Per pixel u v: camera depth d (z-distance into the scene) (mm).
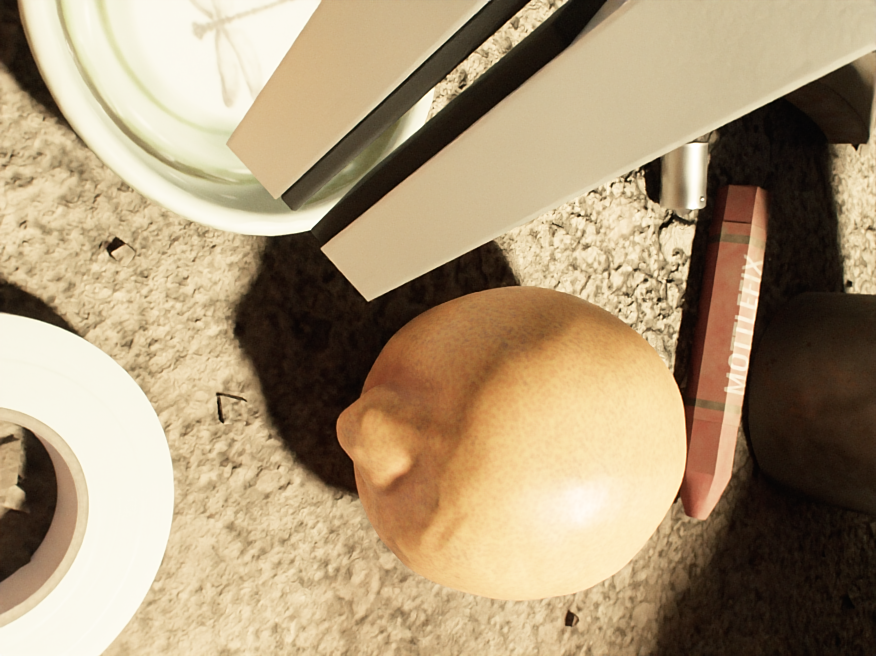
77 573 176
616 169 65
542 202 69
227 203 187
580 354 194
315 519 228
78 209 187
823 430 318
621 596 306
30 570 180
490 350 190
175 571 205
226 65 197
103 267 191
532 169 68
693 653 333
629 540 202
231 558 213
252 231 188
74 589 176
